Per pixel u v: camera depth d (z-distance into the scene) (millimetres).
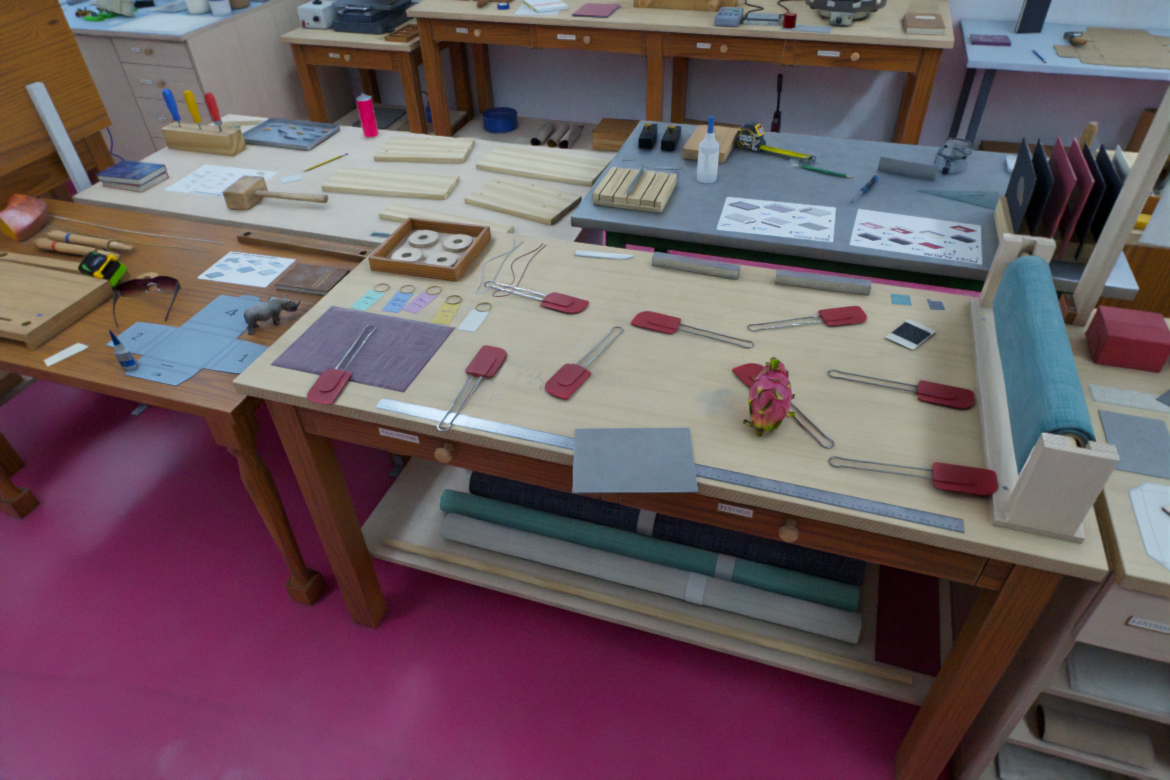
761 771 1680
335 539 1755
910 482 1195
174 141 2573
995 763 1585
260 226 2147
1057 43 3122
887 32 3033
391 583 2096
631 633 1955
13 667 1929
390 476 2415
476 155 2484
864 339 1491
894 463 1228
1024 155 1671
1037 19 3206
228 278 1916
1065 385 1118
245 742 1762
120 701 1849
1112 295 1575
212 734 1779
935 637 1655
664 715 1784
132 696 1858
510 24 3463
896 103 3761
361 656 1926
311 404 1408
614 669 1879
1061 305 1536
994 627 1244
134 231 2131
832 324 1523
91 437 2599
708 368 1434
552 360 1466
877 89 3749
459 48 4183
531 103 4376
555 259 1767
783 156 2115
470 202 2198
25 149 2282
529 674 1875
